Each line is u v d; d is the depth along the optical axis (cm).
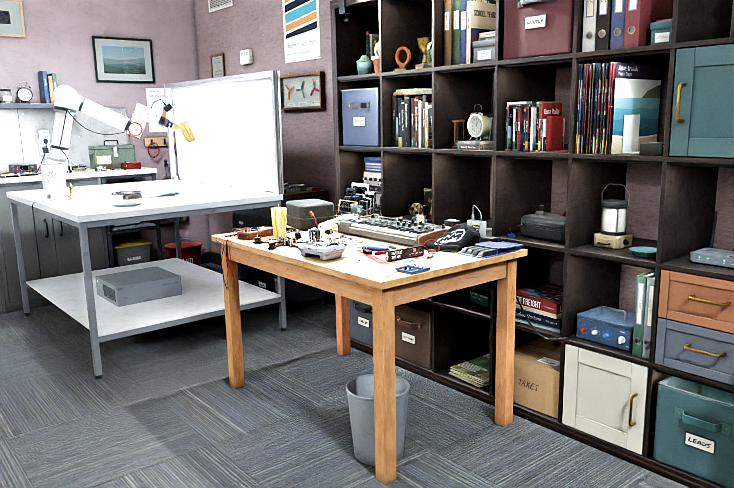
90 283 312.2
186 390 305.9
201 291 394.7
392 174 322.7
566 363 250.7
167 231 553.8
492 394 283.6
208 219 576.1
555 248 247.2
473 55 273.5
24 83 470.1
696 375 212.5
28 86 459.3
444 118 290.9
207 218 575.5
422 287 222.8
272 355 349.1
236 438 258.8
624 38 217.0
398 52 309.3
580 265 249.6
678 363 216.1
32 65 471.7
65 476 233.3
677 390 218.4
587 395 246.0
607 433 241.0
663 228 214.1
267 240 272.3
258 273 463.5
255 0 466.2
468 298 307.4
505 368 258.2
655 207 258.7
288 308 435.4
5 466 241.0
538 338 295.7
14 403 295.3
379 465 224.6
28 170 444.8
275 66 457.9
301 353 351.4
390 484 224.2
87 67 495.5
